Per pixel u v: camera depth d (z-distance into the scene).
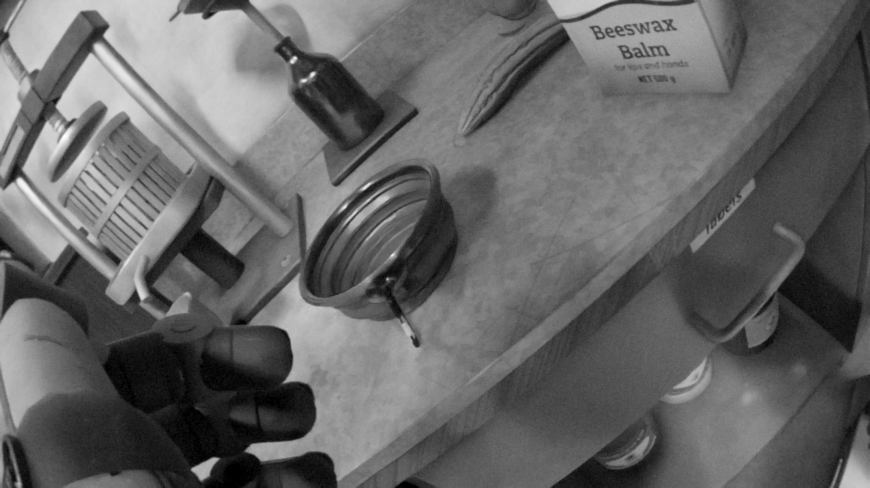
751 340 0.759
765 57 0.244
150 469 0.051
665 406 0.871
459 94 0.516
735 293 0.336
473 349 0.258
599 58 0.303
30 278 0.077
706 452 0.748
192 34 0.586
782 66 0.229
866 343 0.676
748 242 0.311
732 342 0.797
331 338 0.356
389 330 0.316
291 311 0.431
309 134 0.715
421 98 0.590
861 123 0.312
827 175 0.319
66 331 0.071
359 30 0.674
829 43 0.218
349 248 0.378
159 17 0.549
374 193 0.374
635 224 0.240
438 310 0.298
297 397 0.170
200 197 0.438
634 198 0.252
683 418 0.827
